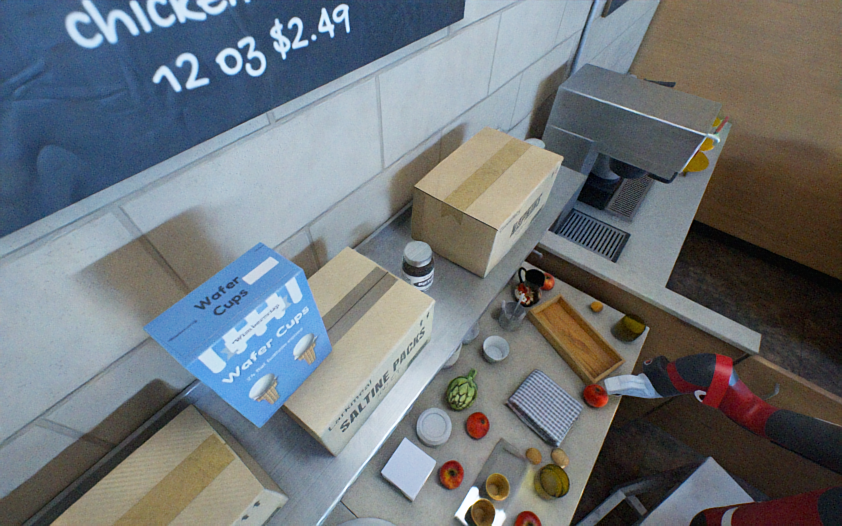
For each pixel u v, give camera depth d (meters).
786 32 1.992
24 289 0.361
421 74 0.700
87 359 0.448
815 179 2.302
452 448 1.080
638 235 1.692
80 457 0.511
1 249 0.332
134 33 0.318
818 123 2.137
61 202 0.336
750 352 1.190
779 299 2.553
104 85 0.319
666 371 0.974
